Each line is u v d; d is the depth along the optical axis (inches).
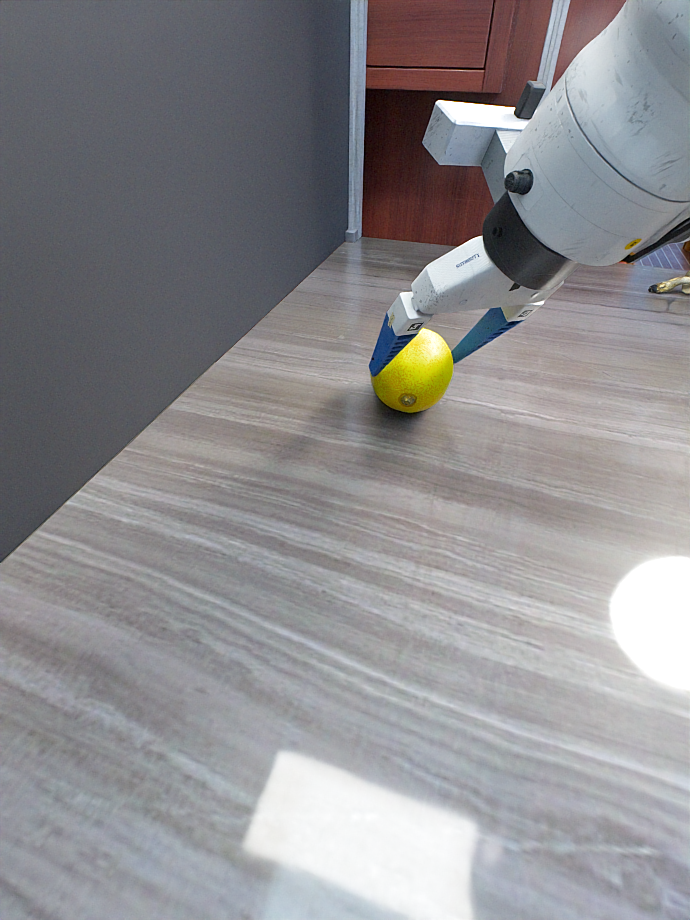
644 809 8.76
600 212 9.03
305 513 14.25
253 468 15.74
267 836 8.40
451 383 19.91
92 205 13.26
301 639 11.21
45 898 7.76
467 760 9.34
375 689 10.35
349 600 12.02
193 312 18.72
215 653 10.93
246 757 9.33
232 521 13.97
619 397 19.24
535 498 14.84
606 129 8.13
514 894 7.86
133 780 9.02
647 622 11.65
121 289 14.90
